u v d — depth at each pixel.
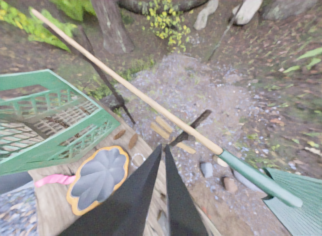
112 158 0.436
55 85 0.500
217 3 3.326
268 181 0.196
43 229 0.358
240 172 0.211
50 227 0.358
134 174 0.052
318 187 0.214
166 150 0.076
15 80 0.435
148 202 0.059
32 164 0.320
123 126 0.542
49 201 0.384
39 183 0.409
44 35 1.804
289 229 0.182
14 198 0.911
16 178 0.747
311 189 0.211
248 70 1.949
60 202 0.381
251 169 0.204
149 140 1.147
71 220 0.360
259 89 1.748
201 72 2.042
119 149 0.437
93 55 0.457
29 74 0.444
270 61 2.146
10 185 0.714
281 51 2.324
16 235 0.820
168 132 1.214
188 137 0.178
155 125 1.173
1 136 0.386
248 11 2.813
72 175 0.416
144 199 0.051
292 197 0.190
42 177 0.418
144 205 0.052
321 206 0.201
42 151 0.311
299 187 0.209
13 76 0.429
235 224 0.846
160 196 0.376
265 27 2.741
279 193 0.192
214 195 0.915
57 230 0.354
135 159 0.448
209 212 0.855
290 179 0.215
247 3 2.835
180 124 0.258
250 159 1.093
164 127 1.229
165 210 0.366
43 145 0.302
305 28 2.538
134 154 0.460
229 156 0.213
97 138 0.461
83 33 0.409
